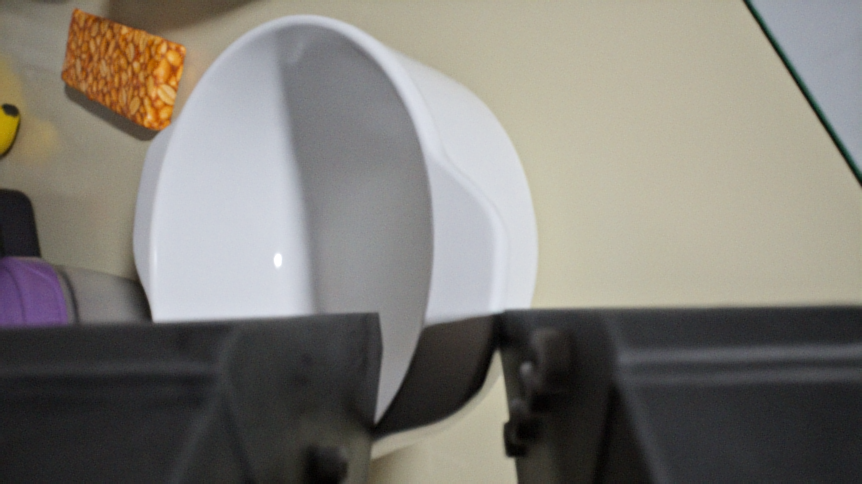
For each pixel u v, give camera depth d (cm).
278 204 20.1
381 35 20.2
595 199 15.1
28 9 42.8
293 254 20.5
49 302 23.6
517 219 13.3
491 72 17.3
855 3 12.1
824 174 12.1
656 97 14.3
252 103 17.3
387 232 18.9
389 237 18.8
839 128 12.2
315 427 6.8
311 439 6.6
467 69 17.8
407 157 18.3
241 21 25.5
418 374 11.0
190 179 17.9
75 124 36.5
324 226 20.4
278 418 5.4
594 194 15.2
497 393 16.8
